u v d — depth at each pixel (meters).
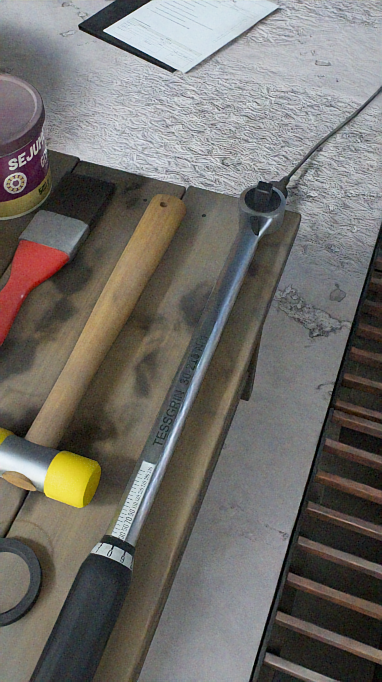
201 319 0.512
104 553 0.405
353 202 1.037
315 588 0.712
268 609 0.699
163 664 0.670
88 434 0.483
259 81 1.212
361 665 0.850
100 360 0.499
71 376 0.483
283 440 0.809
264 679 0.689
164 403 0.472
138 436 0.483
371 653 0.676
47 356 0.521
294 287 0.942
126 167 1.083
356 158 1.095
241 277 0.538
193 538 0.741
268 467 0.789
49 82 1.210
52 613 0.414
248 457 0.796
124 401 0.499
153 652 0.676
